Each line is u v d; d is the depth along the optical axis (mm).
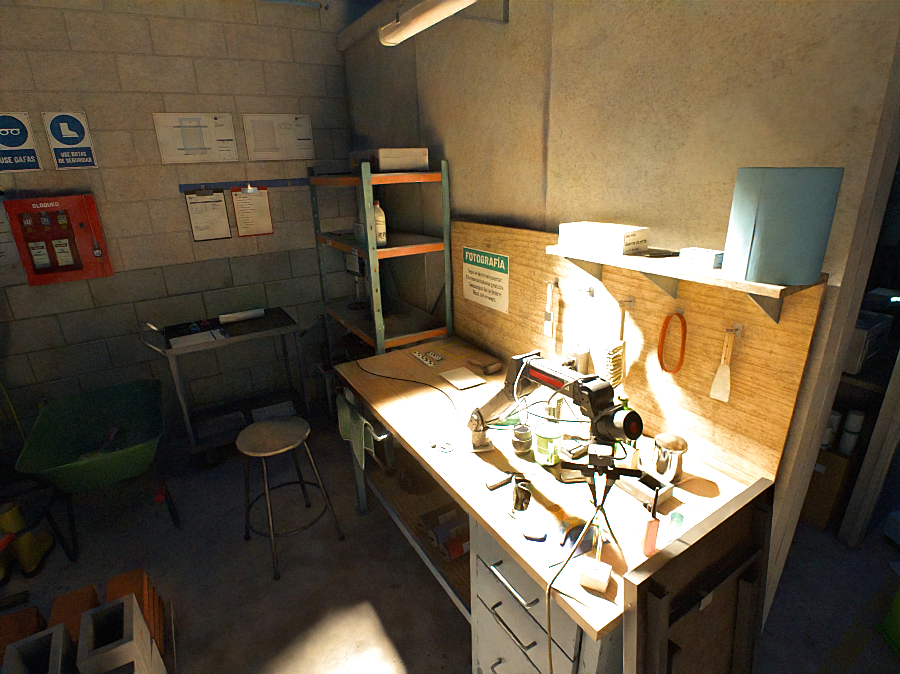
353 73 3019
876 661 1585
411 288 2935
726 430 1293
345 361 3075
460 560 1852
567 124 1604
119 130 2566
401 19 1532
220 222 2945
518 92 1773
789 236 900
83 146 2495
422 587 1993
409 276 2924
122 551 2215
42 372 2679
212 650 1734
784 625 1745
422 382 1980
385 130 2794
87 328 2743
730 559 1112
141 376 2973
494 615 1309
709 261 1098
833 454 2091
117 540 2285
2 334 2529
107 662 1221
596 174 1544
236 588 2006
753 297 1011
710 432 1336
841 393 2168
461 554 1844
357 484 2380
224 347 3203
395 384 1969
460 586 1734
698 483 1296
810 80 990
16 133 2329
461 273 2319
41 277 2454
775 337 1132
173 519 2317
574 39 1501
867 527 2066
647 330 1453
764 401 1186
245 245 3094
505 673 1319
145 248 2793
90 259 2552
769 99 1067
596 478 1337
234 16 2698
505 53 1787
